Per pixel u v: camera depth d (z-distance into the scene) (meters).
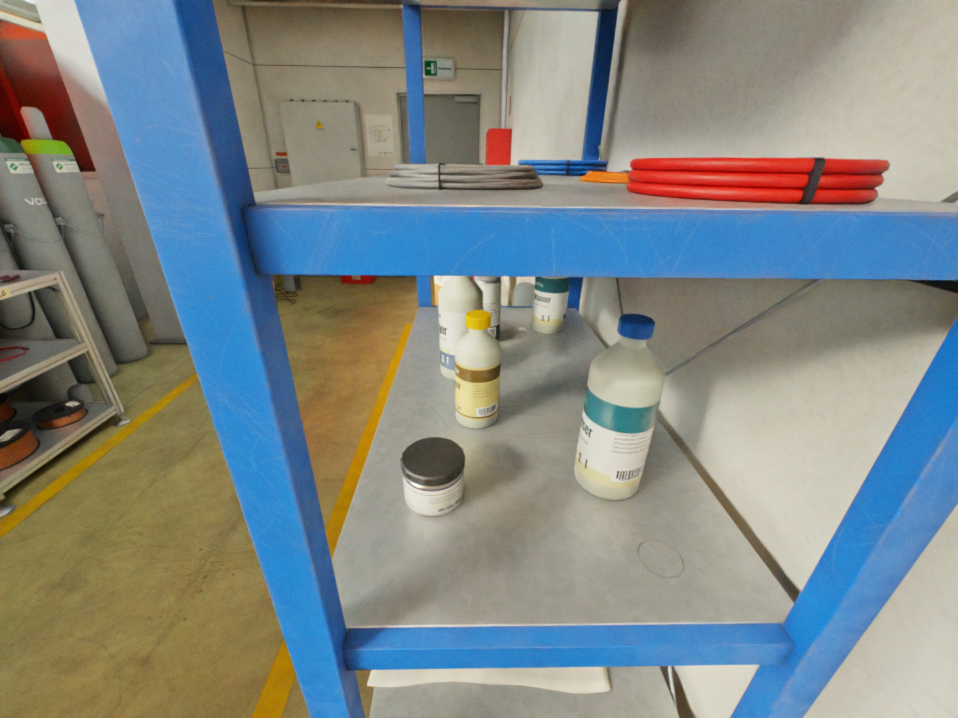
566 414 0.707
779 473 0.474
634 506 0.519
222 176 0.184
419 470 0.481
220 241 0.194
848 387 0.388
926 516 0.285
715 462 0.596
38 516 1.695
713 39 0.605
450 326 0.762
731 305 0.561
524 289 1.509
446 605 0.399
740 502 0.541
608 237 0.208
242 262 0.201
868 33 0.370
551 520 0.496
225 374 0.225
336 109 4.278
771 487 0.486
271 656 1.228
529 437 0.647
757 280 0.511
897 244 0.212
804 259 0.215
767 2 0.496
